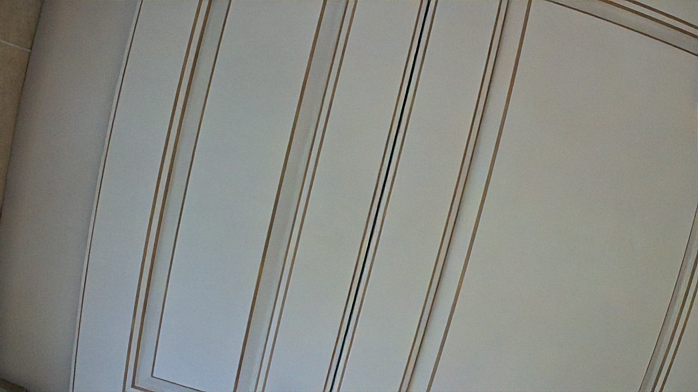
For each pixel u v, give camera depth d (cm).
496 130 53.8
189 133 55.0
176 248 55.2
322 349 55.7
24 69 57.9
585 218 53.9
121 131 54.2
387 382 55.9
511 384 55.7
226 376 56.4
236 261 55.2
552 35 52.3
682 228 53.7
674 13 51.6
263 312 56.5
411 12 52.4
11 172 59.3
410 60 53.0
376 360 55.7
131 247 55.2
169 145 54.5
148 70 53.5
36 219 59.7
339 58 53.2
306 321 55.5
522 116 53.2
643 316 54.7
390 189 54.2
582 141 53.2
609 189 53.6
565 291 54.7
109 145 54.3
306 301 55.3
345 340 56.0
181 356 56.3
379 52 52.8
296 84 53.4
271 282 56.2
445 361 55.6
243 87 53.6
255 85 53.5
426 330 56.1
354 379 55.9
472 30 52.4
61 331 60.9
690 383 55.2
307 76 53.5
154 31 53.1
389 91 53.2
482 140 54.5
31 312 60.8
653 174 53.3
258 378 56.7
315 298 55.2
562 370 55.5
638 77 52.4
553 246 54.3
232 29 53.1
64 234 59.8
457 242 55.4
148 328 57.2
